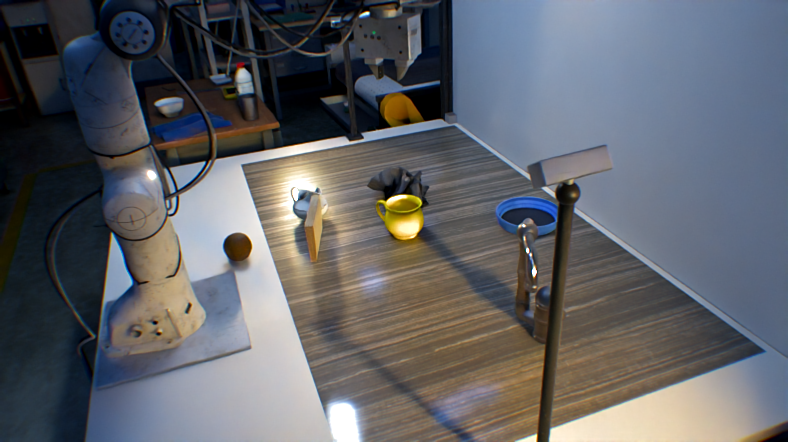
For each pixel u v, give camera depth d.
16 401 2.193
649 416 1.037
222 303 1.384
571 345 1.205
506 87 1.947
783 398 1.055
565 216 0.661
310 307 1.366
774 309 1.147
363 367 1.183
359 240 1.617
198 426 1.074
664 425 1.018
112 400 1.143
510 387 1.114
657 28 1.274
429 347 1.224
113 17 0.934
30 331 2.556
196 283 1.463
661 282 1.375
